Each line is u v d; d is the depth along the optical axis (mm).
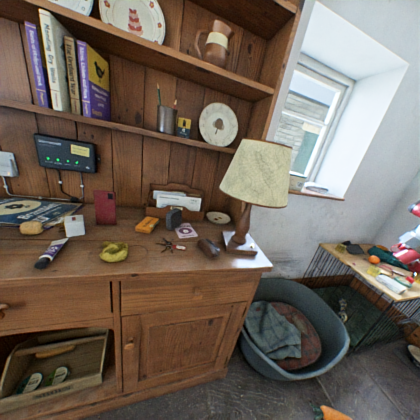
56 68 448
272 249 1311
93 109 541
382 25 850
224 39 563
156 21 581
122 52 558
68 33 479
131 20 566
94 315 511
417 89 1072
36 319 456
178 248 588
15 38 523
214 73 565
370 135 1143
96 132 675
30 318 450
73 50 469
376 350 1246
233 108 781
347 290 1723
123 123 688
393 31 878
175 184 830
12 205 595
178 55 515
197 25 628
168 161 797
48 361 759
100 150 704
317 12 784
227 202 980
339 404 911
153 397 787
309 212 1257
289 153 500
